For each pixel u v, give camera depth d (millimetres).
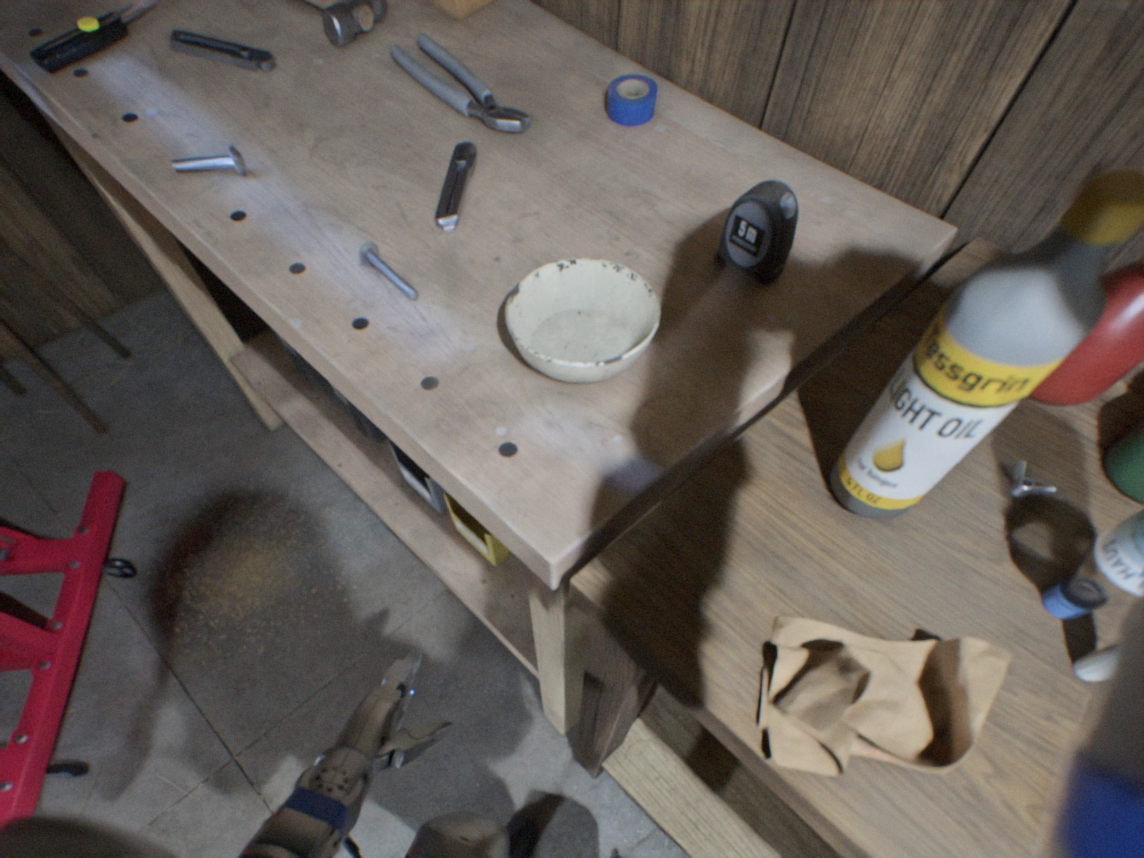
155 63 726
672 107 684
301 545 1496
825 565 436
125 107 691
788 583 431
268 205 624
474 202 624
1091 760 117
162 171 646
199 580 1459
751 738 384
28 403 1703
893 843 357
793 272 569
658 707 1097
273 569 1468
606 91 699
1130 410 488
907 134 575
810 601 424
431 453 489
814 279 564
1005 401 333
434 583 1442
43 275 1699
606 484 470
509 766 1257
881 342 529
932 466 385
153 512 1546
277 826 391
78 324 1819
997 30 498
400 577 1451
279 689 1338
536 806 1222
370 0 742
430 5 778
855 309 547
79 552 1342
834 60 582
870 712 361
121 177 688
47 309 1751
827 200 611
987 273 311
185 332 1812
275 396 1375
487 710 1308
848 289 558
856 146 609
